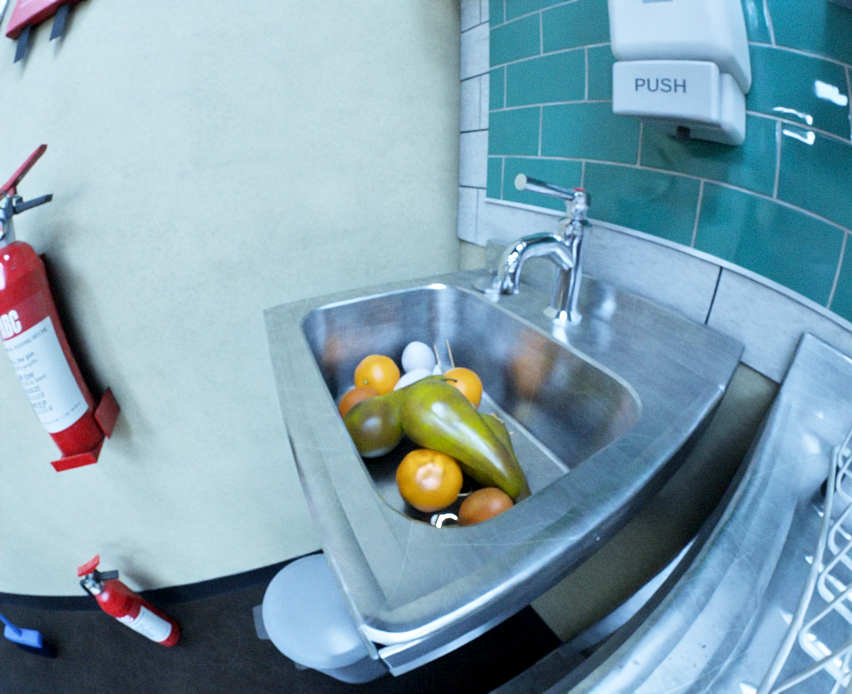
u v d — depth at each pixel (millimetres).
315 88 382
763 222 181
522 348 374
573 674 85
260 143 386
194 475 547
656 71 150
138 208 330
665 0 111
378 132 462
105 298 348
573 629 539
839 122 74
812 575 50
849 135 71
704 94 129
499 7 331
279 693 487
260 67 327
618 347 313
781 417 161
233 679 486
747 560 86
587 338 330
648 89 163
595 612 473
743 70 116
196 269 417
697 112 140
